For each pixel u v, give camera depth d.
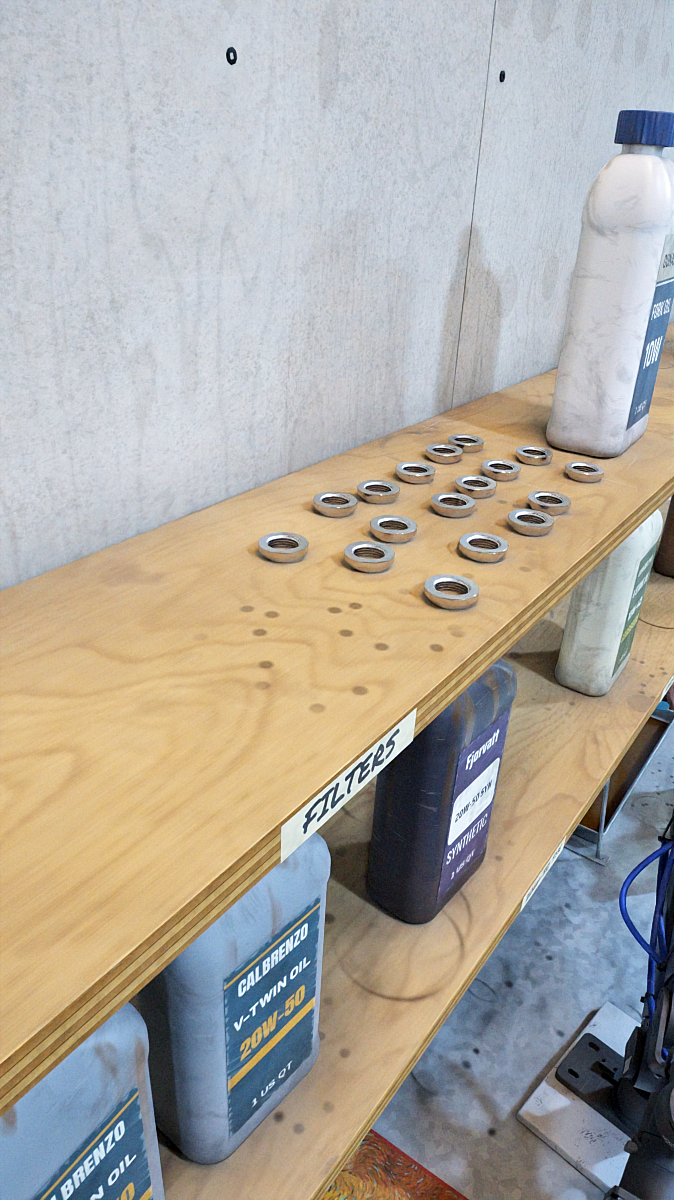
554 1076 0.928
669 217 0.539
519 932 1.124
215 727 0.310
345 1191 0.822
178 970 0.363
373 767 0.312
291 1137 0.462
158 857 0.251
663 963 0.811
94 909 0.233
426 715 0.341
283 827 0.268
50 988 0.210
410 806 0.549
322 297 0.530
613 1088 0.907
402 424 0.665
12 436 0.377
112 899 0.236
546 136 0.713
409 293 0.612
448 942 0.586
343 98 0.485
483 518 0.503
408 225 0.583
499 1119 0.896
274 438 0.536
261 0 0.411
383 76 0.508
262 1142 0.458
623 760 1.457
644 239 0.541
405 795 0.549
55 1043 0.206
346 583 0.418
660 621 1.021
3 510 0.386
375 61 0.497
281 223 0.477
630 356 0.578
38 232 0.355
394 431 0.658
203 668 0.344
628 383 0.589
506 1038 0.983
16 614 0.376
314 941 0.434
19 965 0.215
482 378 0.760
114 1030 0.316
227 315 0.466
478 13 0.569
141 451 0.446
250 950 0.383
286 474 0.559
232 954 0.371
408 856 0.569
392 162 0.544
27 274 0.357
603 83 0.774
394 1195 0.821
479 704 0.530
